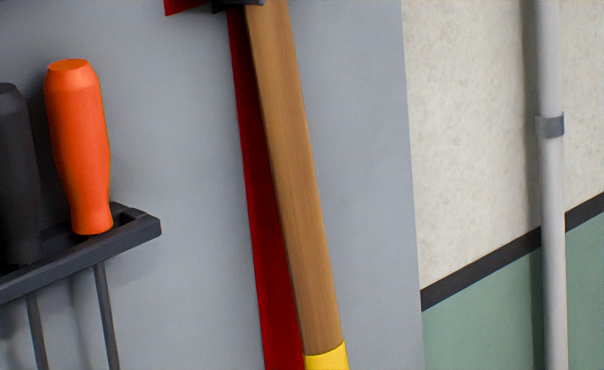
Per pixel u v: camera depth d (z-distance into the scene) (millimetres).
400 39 1070
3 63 849
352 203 1073
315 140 1033
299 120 971
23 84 861
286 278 1042
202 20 941
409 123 1129
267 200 1013
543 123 1206
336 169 1054
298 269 993
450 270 1202
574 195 1297
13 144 815
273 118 961
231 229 997
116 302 943
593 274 1341
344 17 1027
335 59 1029
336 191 1058
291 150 970
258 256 1019
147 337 967
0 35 843
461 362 1236
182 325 986
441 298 1199
